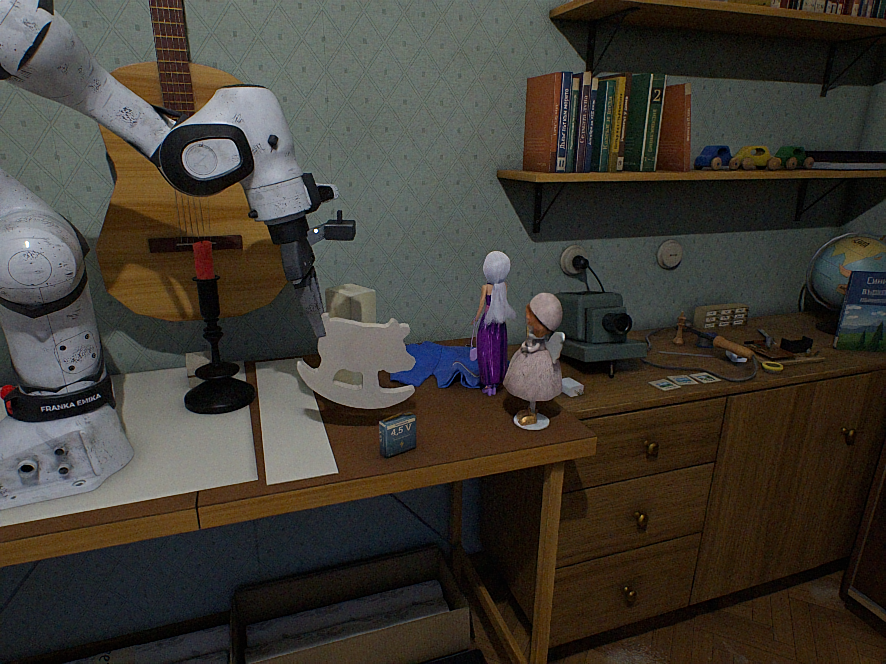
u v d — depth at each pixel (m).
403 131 1.311
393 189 1.344
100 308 1.217
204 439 0.966
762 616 1.633
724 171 1.425
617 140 1.296
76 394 0.809
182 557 1.457
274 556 1.544
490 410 1.081
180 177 0.728
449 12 1.264
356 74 1.241
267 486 0.836
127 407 1.080
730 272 1.765
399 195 1.353
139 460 0.901
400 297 1.433
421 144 1.333
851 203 1.820
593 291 1.475
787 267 1.837
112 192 1.159
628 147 1.376
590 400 1.221
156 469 0.877
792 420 1.401
